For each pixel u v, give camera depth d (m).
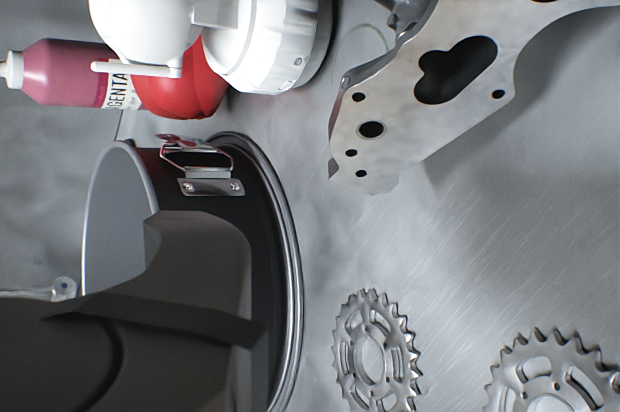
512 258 0.257
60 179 0.762
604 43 0.220
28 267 0.853
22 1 0.585
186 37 0.326
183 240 0.132
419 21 0.208
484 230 0.270
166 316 0.095
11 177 0.731
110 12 0.314
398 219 0.318
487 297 0.269
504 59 0.217
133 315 0.095
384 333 0.323
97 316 0.100
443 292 0.292
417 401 0.307
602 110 0.222
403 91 0.228
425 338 0.302
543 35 0.242
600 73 0.222
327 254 0.372
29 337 0.091
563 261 0.237
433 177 0.296
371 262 0.337
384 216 0.327
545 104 0.243
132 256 0.554
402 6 0.225
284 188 0.413
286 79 0.361
